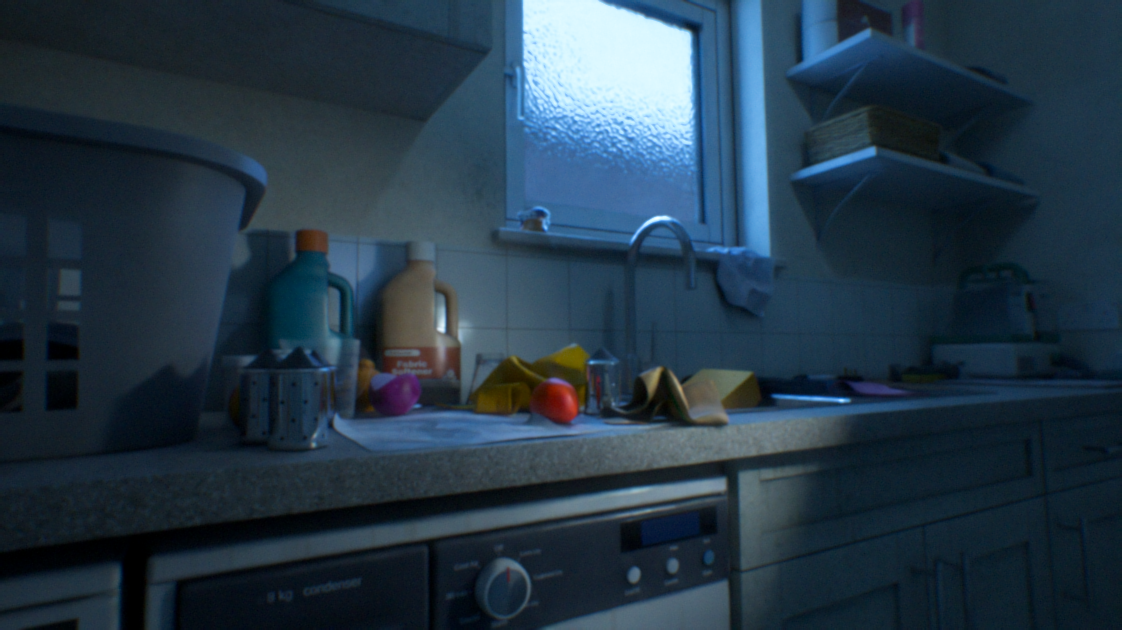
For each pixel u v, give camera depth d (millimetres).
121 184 510
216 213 571
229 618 472
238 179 590
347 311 1012
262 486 453
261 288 1024
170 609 460
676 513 701
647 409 760
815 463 827
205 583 468
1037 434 1145
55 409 537
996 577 1055
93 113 929
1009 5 2074
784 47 1760
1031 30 2018
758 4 1727
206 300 579
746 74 1759
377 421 778
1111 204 1830
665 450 647
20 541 384
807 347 1715
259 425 564
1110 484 1286
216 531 515
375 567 530
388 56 937
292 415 524
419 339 1043
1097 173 1860
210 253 573
